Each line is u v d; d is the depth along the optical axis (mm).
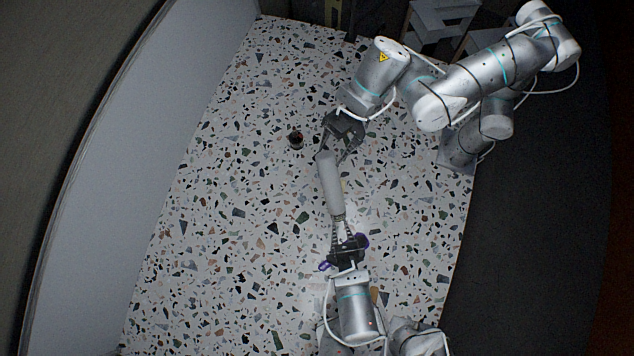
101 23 780
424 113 639
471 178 1301
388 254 1224
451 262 1209
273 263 1220
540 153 2213
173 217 1272
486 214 2093
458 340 1865
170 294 1185
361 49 1482
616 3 2263
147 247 1236
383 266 1212
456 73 622
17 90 576
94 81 857
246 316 1164
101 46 824
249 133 1367
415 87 666
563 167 2179
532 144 2234
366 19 2384
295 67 1456
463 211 1264
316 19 1884
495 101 924
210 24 1169
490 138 983
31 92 626
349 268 863
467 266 1982
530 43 554
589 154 2209
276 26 1531
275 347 1131
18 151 639
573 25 2633
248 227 1259
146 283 1195
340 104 1399
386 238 1241
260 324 1156
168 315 1161
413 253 1223
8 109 566
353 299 782
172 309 1168
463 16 2014
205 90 1342
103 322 991
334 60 1464
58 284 729
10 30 487
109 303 1019
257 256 1228
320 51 1480
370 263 1216
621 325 1514
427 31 1795
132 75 850
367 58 687
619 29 2225
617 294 1679
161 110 1071
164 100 1068
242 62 1471
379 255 1224
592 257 1970
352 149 886
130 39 941
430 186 1295
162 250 1234
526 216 2081
